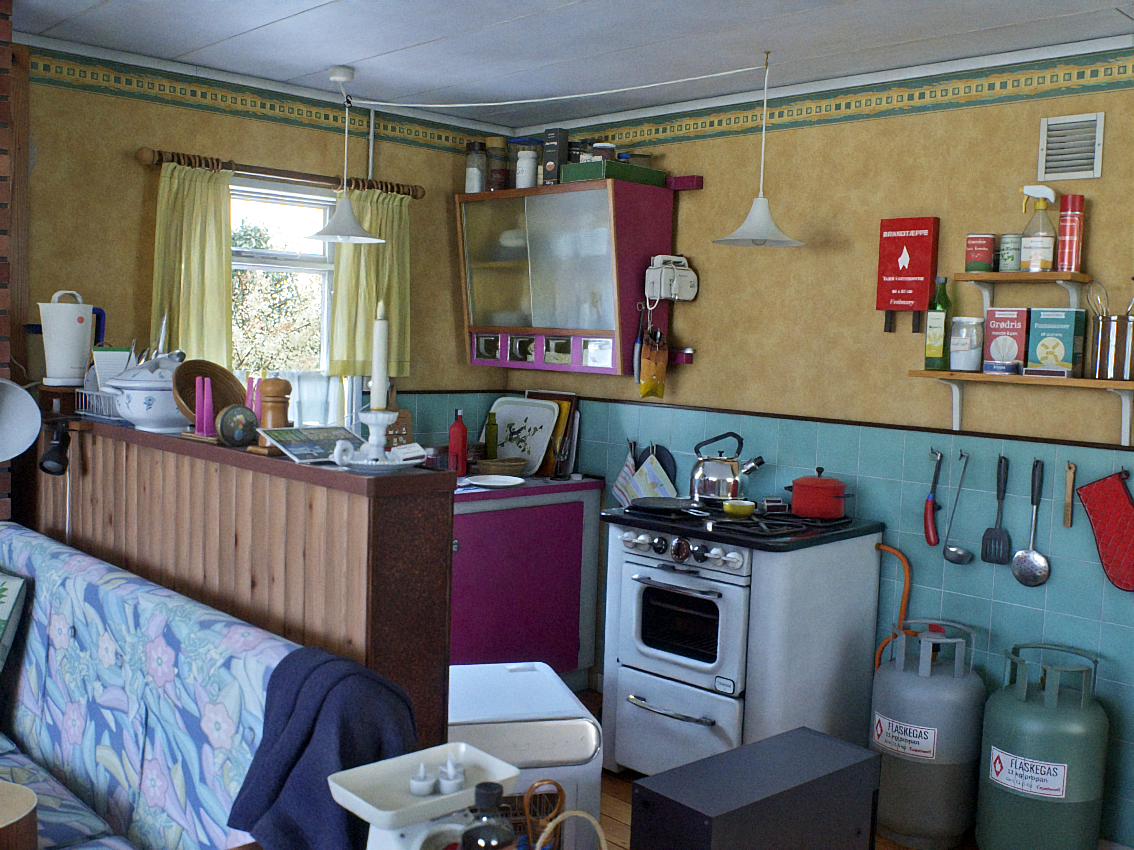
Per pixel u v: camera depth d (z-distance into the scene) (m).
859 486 3.471
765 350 3.718
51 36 3.271
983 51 3.092
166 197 3.475
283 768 1.678
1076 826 2.748
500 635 3.956
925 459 3.308
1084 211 2.961
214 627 1.973
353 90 3.917
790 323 3.644
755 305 3.742
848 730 3.361
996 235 3.138
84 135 3.391
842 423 3.501
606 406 4.239
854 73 3.412
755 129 3.717
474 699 2.582
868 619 3.393
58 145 3.341
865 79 3.402
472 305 4.350
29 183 3.293
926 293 3.253
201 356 3.590
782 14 2.823
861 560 3.331
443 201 4.349
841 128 3.484
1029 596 3.093
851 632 3.323
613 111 4.138
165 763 2.023
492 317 4.276
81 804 2.175
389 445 4.213
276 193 3.899
